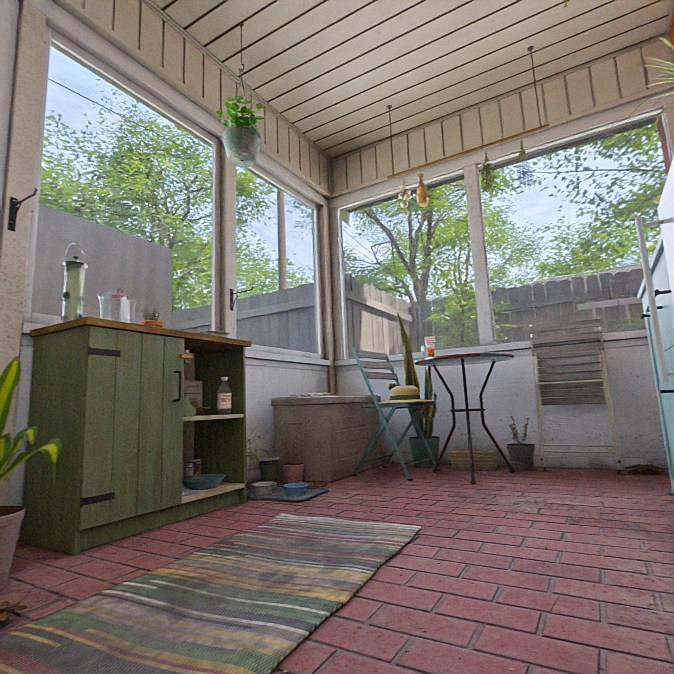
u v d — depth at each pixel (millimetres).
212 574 1208
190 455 2329
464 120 3396
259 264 3186
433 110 3401
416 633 868
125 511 1587
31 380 1720
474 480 2370
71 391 1563
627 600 969
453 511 1817
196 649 831
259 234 3228
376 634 870
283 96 3180
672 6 2555
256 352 2898
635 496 1941
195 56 2677
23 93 1834
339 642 846
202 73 2727
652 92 2762
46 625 945
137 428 1667
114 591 1111
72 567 1333
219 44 2705
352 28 2629
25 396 1730
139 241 2489
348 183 3891
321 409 2695
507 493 2110
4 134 1776
